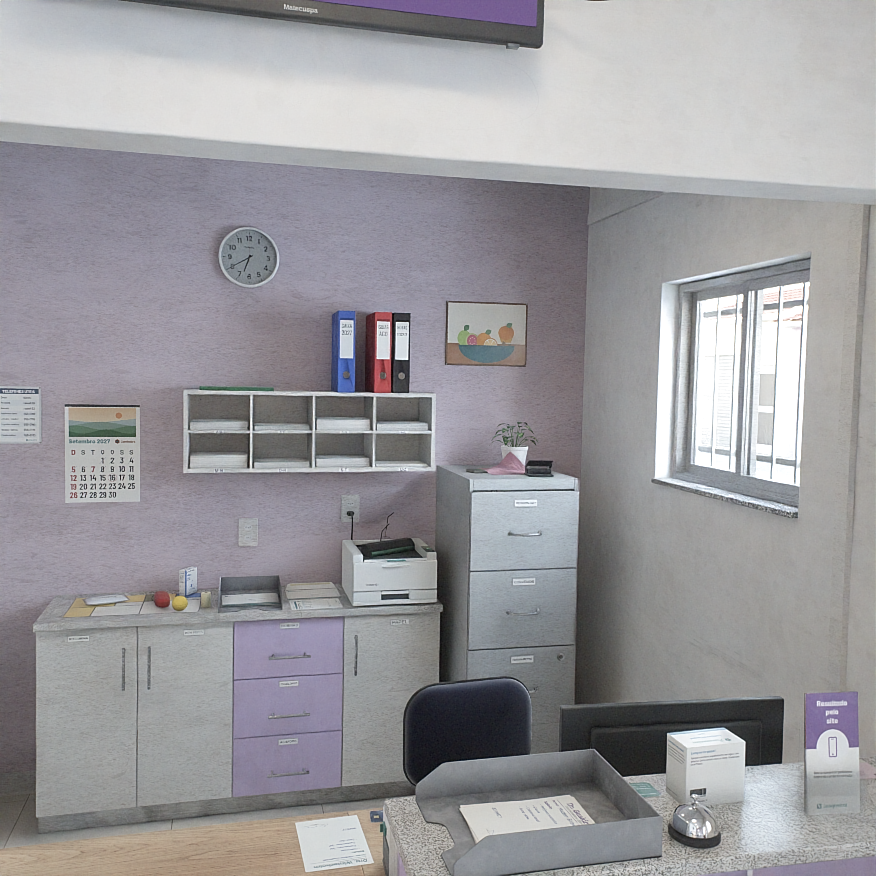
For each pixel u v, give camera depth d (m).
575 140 1.199
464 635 3.575
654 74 1.219
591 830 1.363
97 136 1.089
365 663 3.621
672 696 3.378
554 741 3.641
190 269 3.769
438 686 2.529
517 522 3.539
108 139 1.101
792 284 2.815
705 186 1.300
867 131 1.301
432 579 3.646
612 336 3.906
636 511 3.671
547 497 3.562
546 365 4.169
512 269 4.098
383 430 3.757
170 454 3.802
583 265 4.178
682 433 3.494
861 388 2.380
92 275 3.682
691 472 3.467
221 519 3.870
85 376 3.702
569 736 1.801
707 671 3.133
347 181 3.896
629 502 3.735
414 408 4.028
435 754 2.505
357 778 3.647
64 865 1.882
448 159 1.164
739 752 1.577
